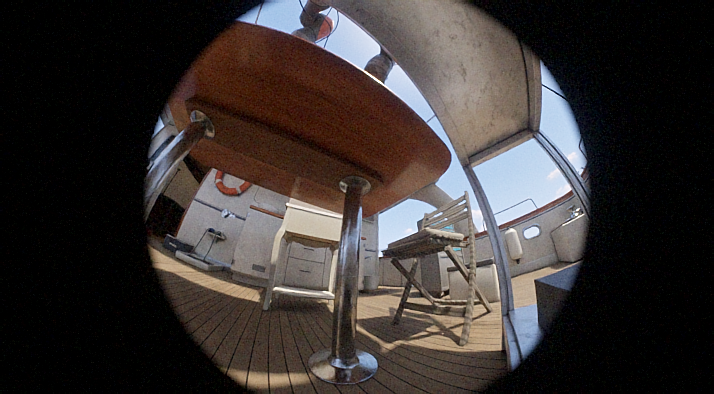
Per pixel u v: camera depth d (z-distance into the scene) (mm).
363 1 107
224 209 1394
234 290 633
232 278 903
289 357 216
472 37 134
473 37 133
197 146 343
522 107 235
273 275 669
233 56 136
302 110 322
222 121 269
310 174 531
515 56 119
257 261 1110
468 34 131
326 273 1520
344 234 444
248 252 1087
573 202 600
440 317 606
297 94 278
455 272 948
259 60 173
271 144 387
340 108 325
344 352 243
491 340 218
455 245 553
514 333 105
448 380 126
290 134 390
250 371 102
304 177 548
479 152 455
